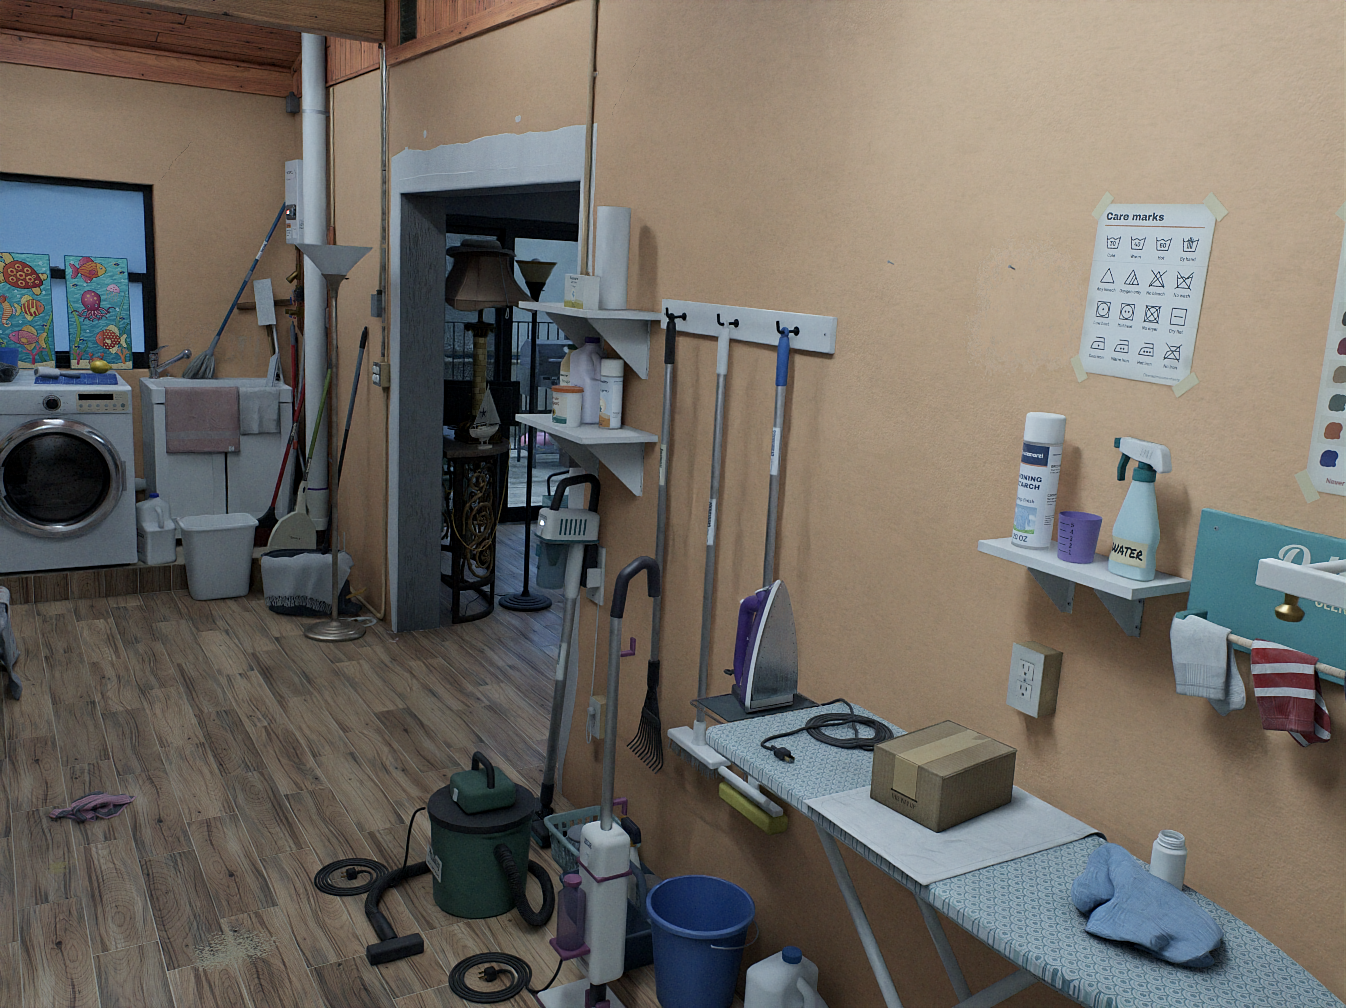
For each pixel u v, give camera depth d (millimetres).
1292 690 1615
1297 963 1604
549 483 7708
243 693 4669
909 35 2307
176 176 6389
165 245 6428
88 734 4215
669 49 3091
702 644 2998
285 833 3586
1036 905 1705
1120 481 1932
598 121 3460
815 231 2595
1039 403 2071
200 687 4707
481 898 3167
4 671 4766
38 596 5645
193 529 5687
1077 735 2038
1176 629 1759
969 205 2191
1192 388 1809
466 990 2863
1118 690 1958
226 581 5857
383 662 5103
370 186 5466
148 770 3958
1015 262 2101
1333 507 1632
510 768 4123
